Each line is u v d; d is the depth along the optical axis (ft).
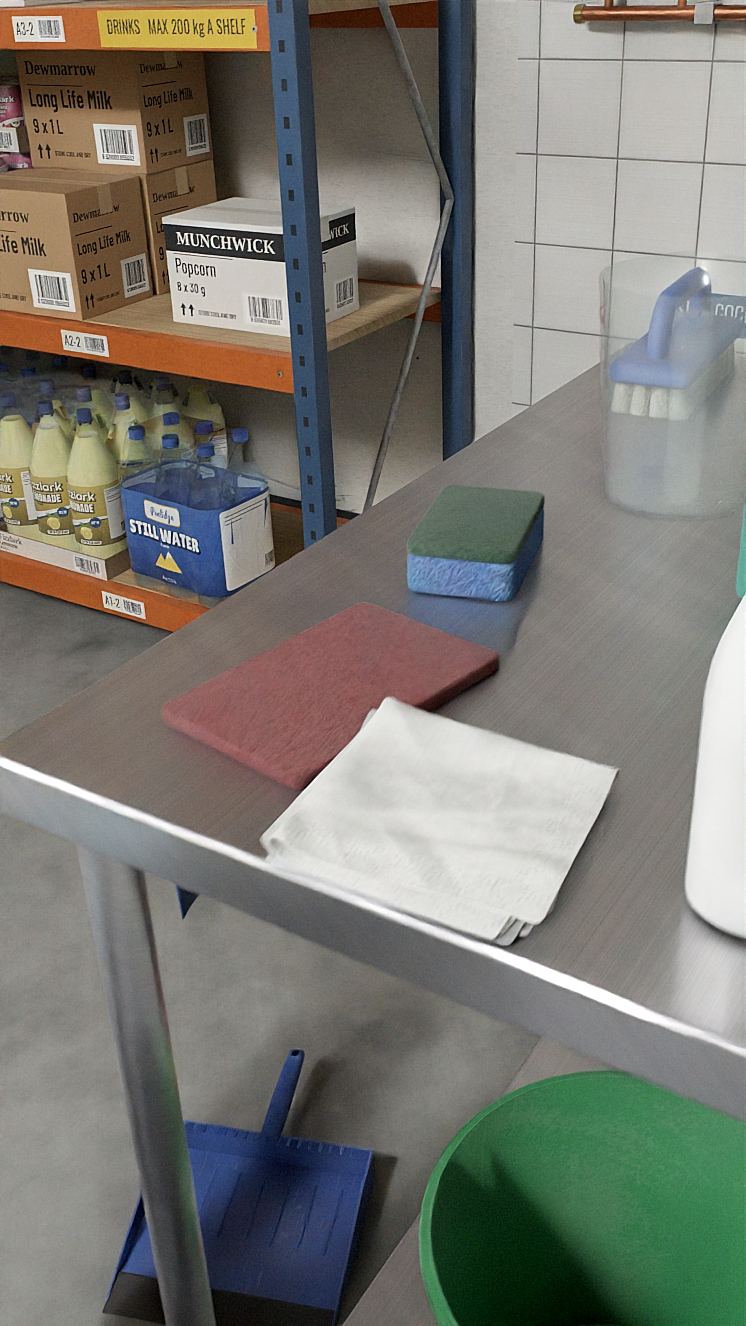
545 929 1.623
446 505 2.572
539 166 7.331
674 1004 1.502
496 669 2.193
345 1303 4.384
